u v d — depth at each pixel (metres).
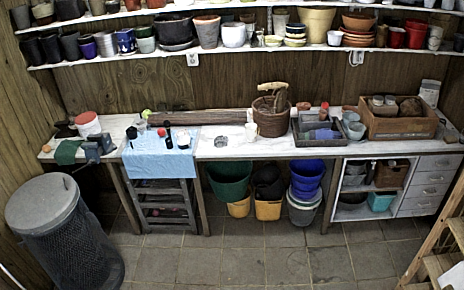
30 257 1.936
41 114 2.178
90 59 1.943
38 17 1.747
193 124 2.310
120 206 2.938
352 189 2.263
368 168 2.223
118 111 2.536
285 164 2.838
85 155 1.920
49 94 2.281
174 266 2.373
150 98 2.455
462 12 1.641
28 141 2.019
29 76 2.018
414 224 2.544
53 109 2.341
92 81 2.364
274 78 2.324
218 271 2.326
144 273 2.321
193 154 2.046
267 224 2.690
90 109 2.528
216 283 2.236
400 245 2.382
